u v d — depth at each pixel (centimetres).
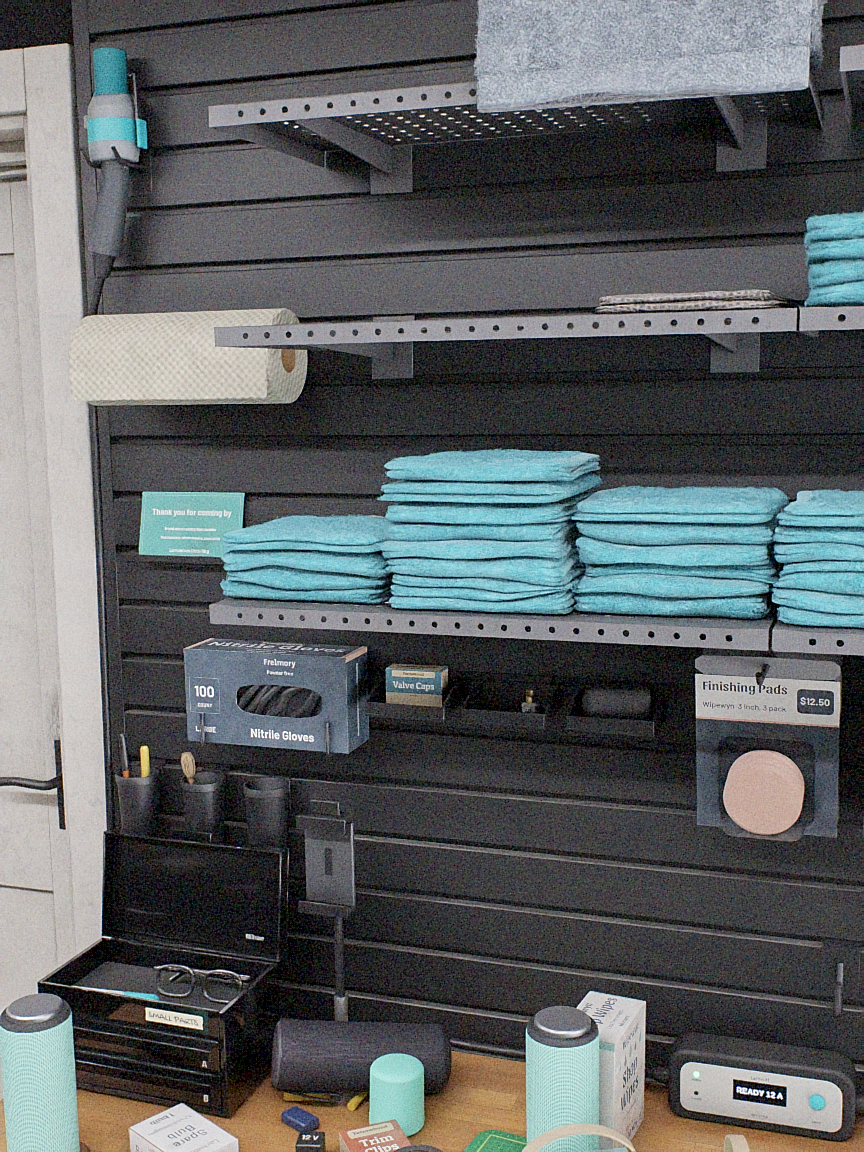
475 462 136.9
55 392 185.4
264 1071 170.1
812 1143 154.6
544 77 125.4
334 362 171.3
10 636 215.5
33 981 224.0
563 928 172.0
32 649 214.5
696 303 127.2
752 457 155.7
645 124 153.2
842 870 159.1
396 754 176.3
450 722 173.1
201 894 178.8
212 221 174.1
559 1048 140.6
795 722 148.9
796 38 117.4
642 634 132.2
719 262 153.8
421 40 161.6
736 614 132.4
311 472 174.5
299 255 170.8
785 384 153.3
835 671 145.7
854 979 160.2
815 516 126.8
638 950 169.0
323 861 170.3
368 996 183.3
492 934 175.4
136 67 174.6
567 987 172.9
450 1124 159.8
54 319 183.8
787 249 151.2
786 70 118.3
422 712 164.4
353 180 167.0
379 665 175.2
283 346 158.9
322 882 170.8
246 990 165.2
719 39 119.6
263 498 178.9
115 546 185.9
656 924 168.6
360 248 167.9
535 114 146.2
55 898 218.3
